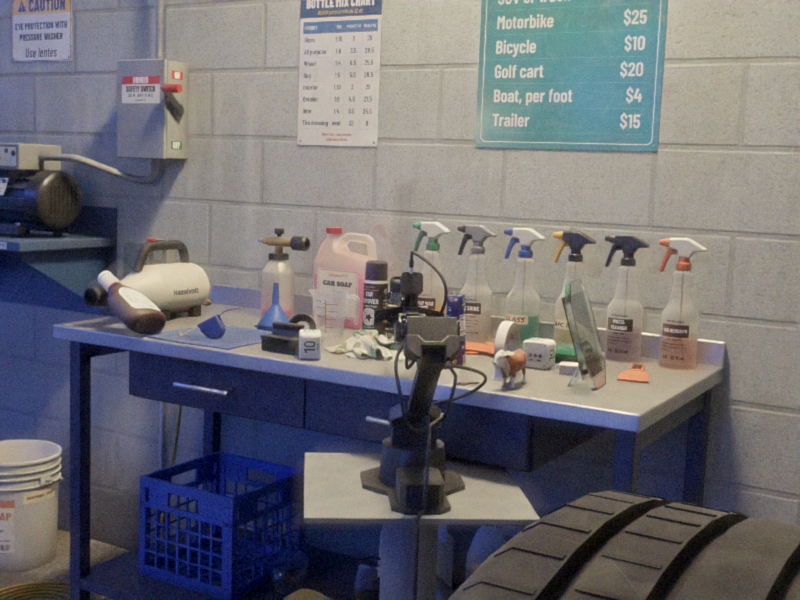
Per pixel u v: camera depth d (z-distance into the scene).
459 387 2.161
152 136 3.254
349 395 2.344
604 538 0.472
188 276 2.959
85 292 2.738
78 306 3.636
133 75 3.273
